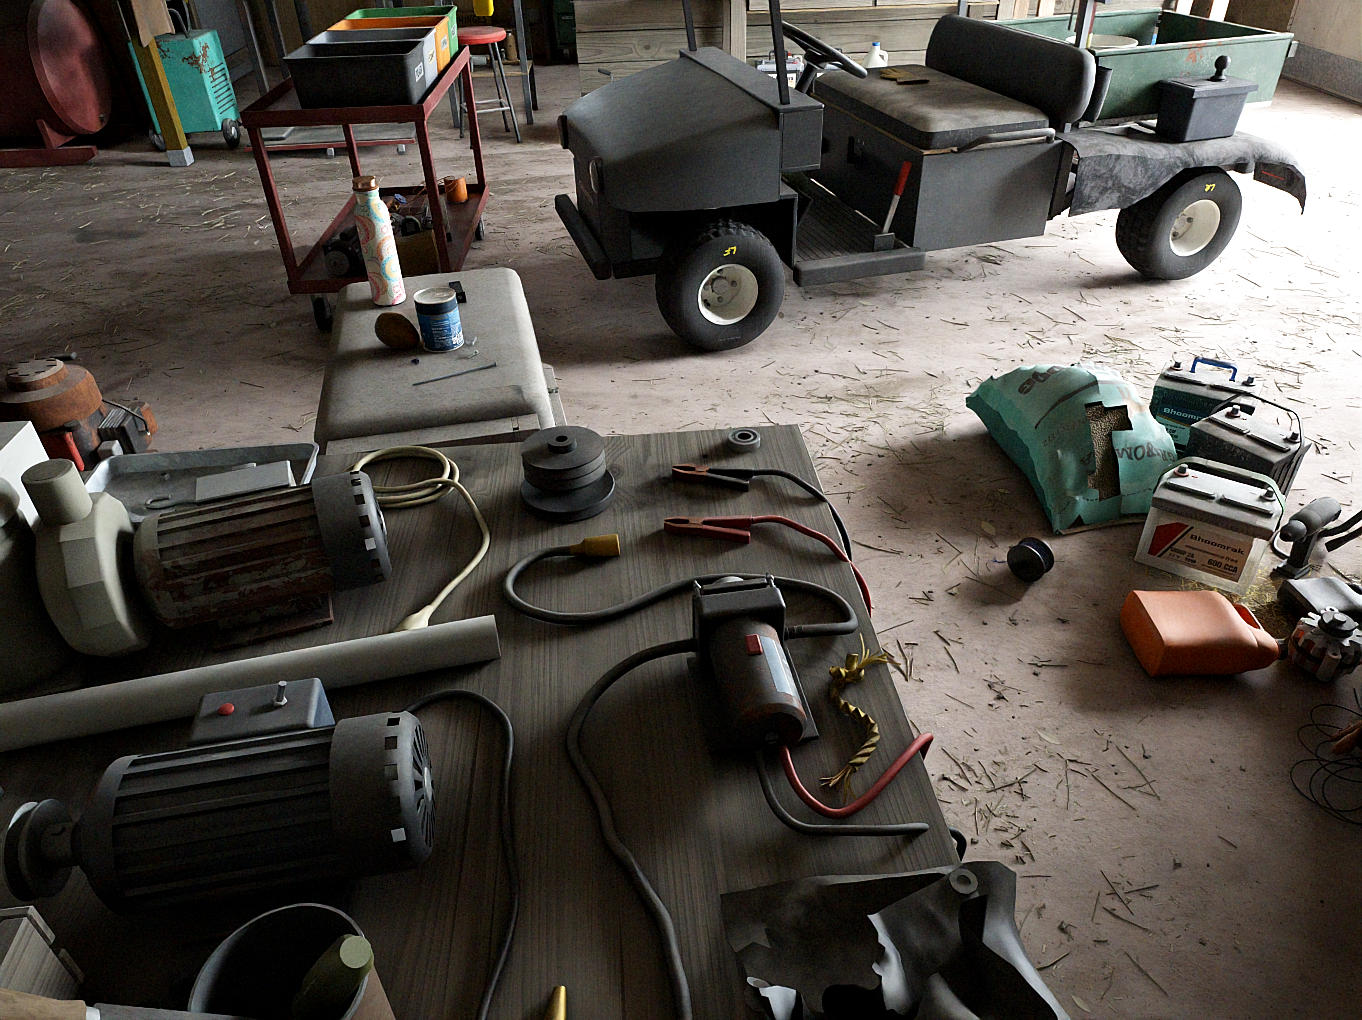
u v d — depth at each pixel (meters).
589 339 3.520
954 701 2.012
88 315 3.835
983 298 3.726
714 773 0.902
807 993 0.725
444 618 1.093
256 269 4.204
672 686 0.996
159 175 5.478
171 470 1.361
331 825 0.738
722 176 3.016
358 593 1.134
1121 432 2.492
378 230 2.141
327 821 0.737
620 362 3.359
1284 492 2.506
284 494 1.057
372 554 1.053
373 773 0.743
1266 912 1.605
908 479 2.704
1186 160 3.421
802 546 1.185
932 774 1.856
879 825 0.850
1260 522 2.162
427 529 1.236
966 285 3.837
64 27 5.487
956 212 3.396
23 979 0.625
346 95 3.108
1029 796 1.810
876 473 2.734
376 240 2.150
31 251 4.478
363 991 0.610
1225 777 1.834
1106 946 1.565
